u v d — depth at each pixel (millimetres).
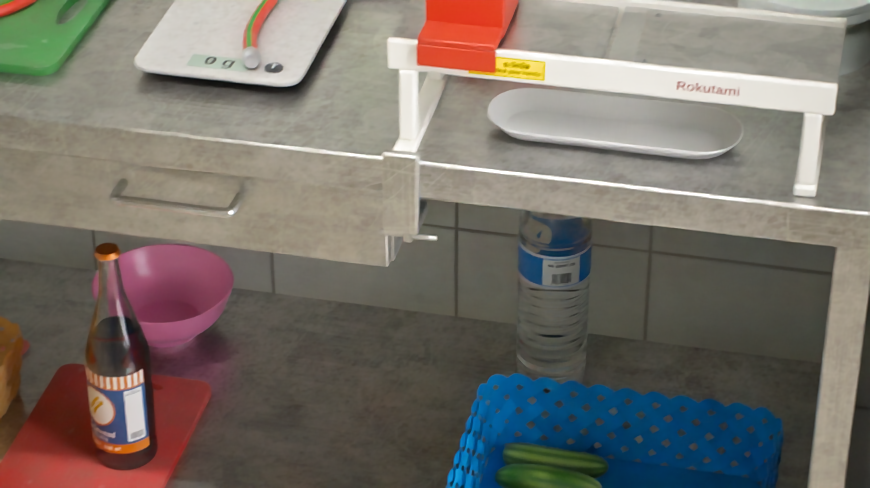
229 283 2845
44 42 2213
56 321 2886
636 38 2014
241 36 2208
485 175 2032
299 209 2173
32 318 2892
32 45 2208
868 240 1979
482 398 2615
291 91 2151
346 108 2123
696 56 1985
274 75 2141
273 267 2965
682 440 2608
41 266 2993
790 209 1979
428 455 2652
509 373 2788
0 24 2246
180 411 2708
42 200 2238
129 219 2226
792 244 2764
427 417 2714
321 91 2151
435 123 2099
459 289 2914
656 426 2611
